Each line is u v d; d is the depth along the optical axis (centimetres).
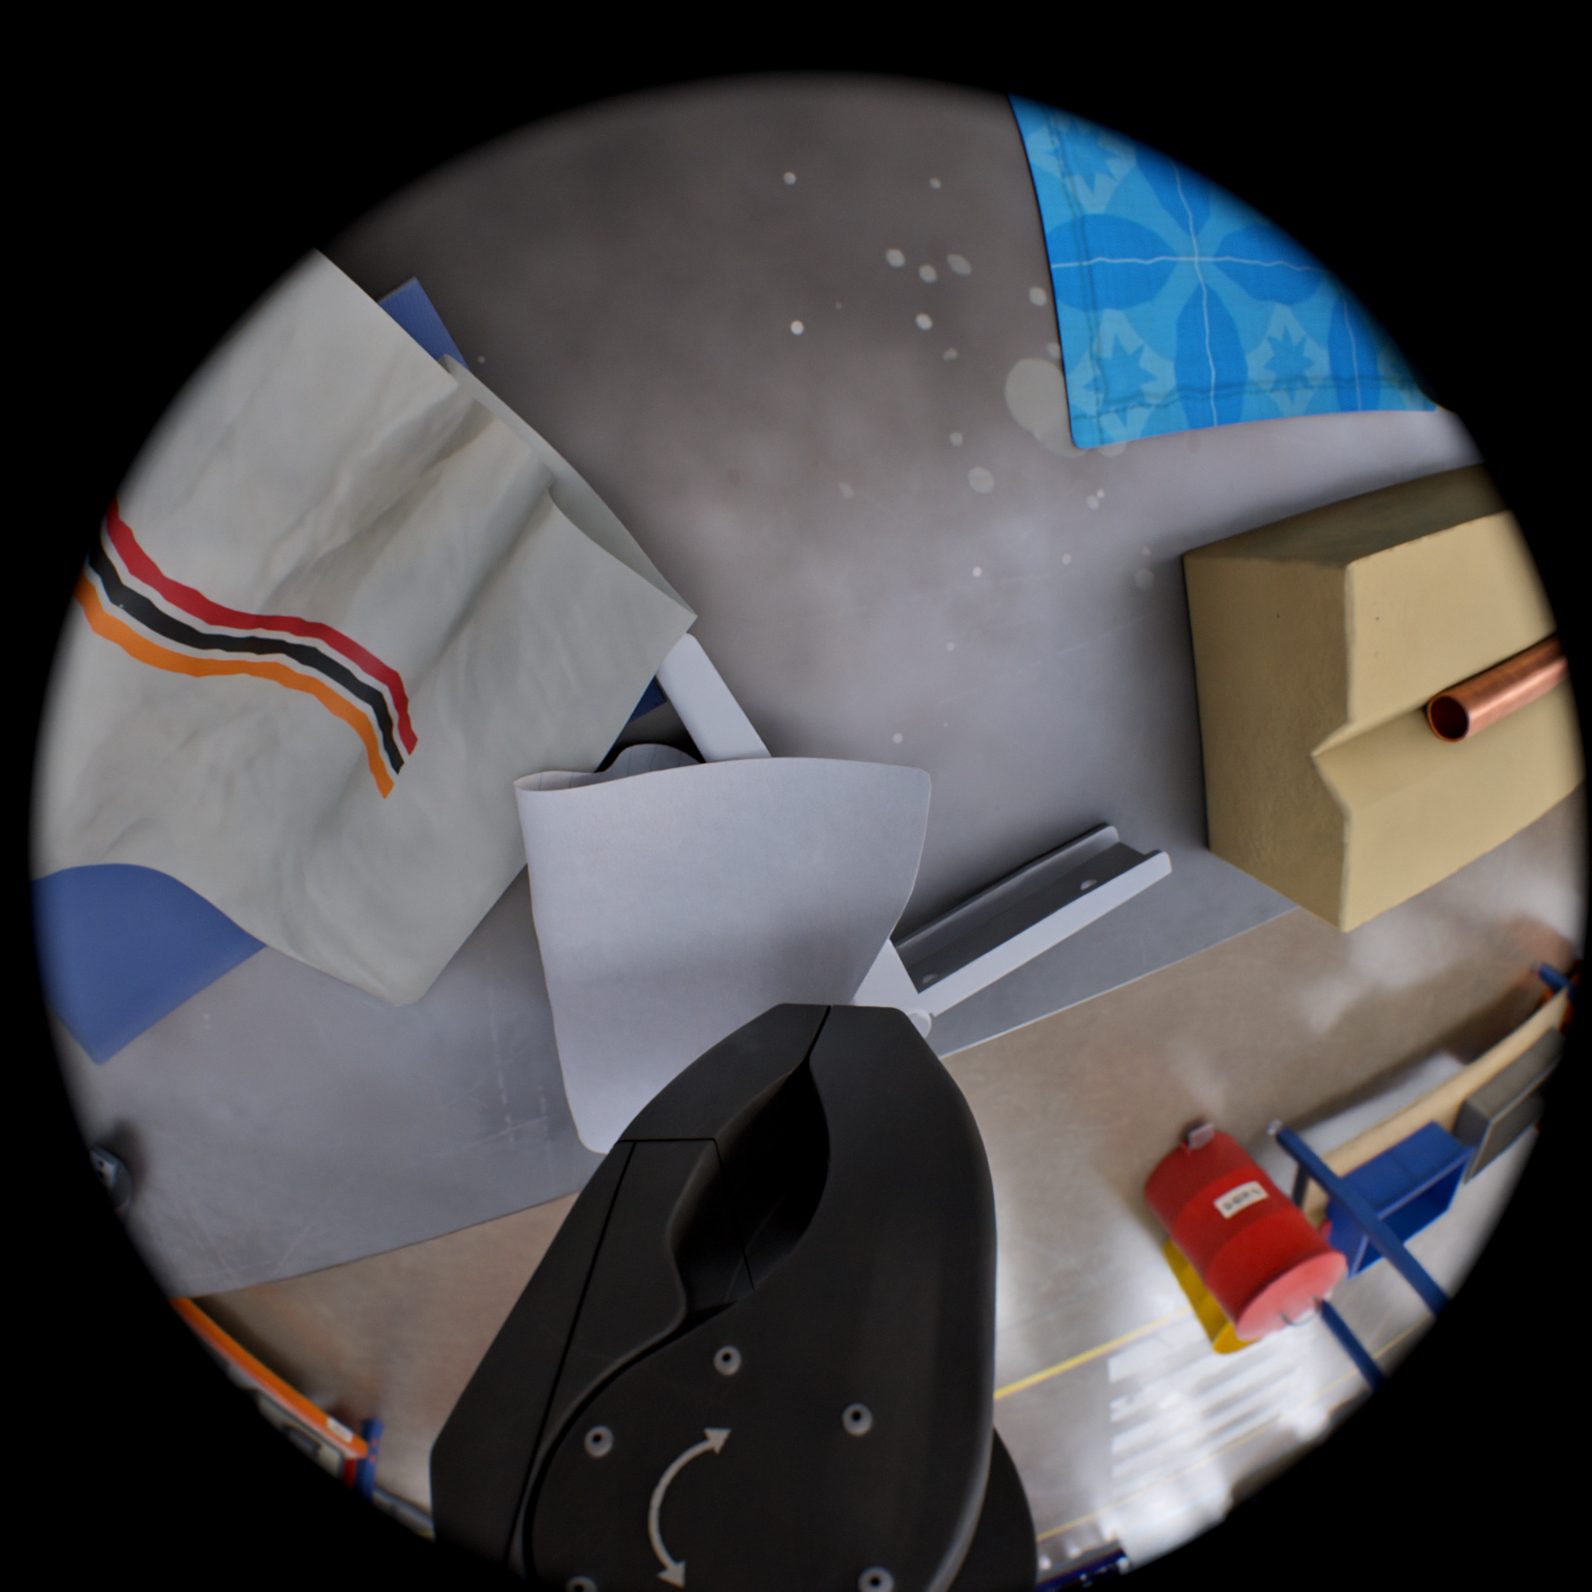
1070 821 23.8
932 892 23.9
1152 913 26.3
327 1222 24.8
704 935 18.3
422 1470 167.5
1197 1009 144.7
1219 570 19.3
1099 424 18.5
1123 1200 168.4
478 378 15.4
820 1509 6.0
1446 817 18.9
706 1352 7.7
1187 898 26.4
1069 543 19.9
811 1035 13.8
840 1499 6.1
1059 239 16.3
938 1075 12.0
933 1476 6.1
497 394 15.7
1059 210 16.0
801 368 16.8
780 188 14.9
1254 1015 149.9
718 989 19.2
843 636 19.8
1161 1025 144.2
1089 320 17.3
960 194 15.6
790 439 17.4
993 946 21.2
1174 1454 273.4
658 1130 11.2
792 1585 5.3
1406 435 20.3
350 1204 24.6
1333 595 15.7
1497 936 162.8
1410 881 19.6
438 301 14.5
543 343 15.4
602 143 13.6
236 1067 21.4
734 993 19.1
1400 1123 157.3
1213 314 17.7
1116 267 16.8
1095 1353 202.7
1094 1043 142.1
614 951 18.5
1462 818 19.1
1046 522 19.5
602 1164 10.6
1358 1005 157.9
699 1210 10.4
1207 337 18.0
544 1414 7.1
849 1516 5.9
